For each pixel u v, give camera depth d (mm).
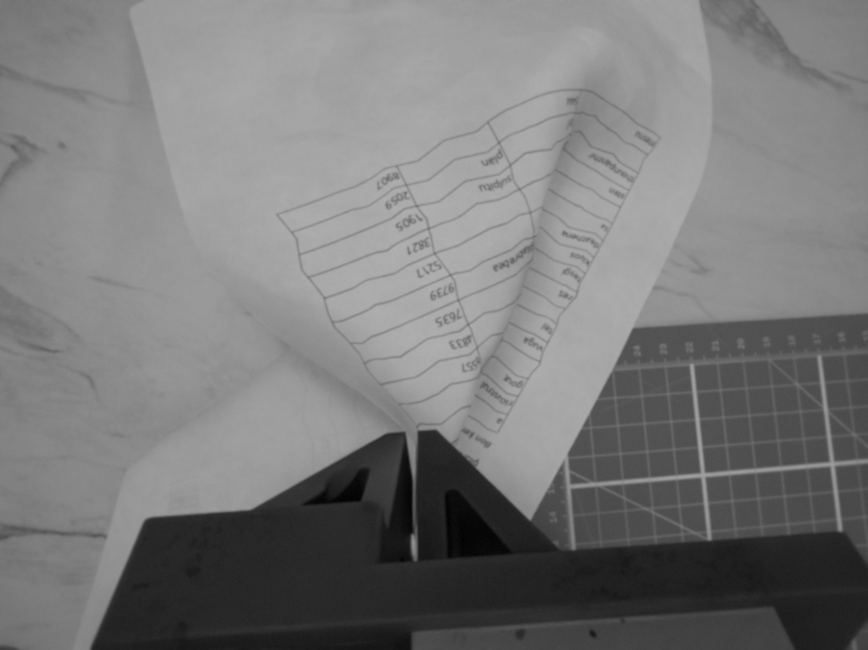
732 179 227
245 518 76
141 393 202
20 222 204
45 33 211
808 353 221
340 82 189
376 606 65
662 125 218
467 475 112
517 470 207
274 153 176
